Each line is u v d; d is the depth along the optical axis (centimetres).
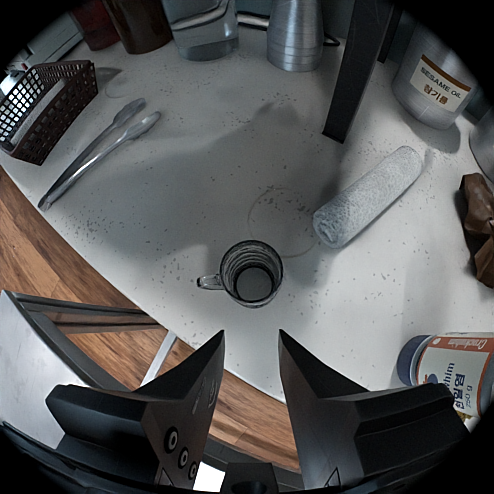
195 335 21.4
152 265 23.2
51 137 27.2
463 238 21.0
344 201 19.8
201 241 23.3
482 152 21.0
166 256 23.3
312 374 7.6
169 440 5.2
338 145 24.6
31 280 122.5
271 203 23.6
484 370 8.0
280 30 22.3
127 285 22.9
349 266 21.6
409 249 21.4
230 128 26.1
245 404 99.4
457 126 24.5
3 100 27.3
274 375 20.0
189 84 28.6
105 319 43.0
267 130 25.6
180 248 23.3
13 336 20.7
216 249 23.0
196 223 23.7
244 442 94.6
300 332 20.7
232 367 20.5
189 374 7.9
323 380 7.2
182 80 29.0
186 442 6.4
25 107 32.7
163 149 26.2
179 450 5.8
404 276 20.9
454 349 11.8
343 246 22.1
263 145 25.2
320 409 6.0
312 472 6.0
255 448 93.4
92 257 23.9
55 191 25.2
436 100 19.9
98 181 26.1
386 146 24.2
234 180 24.5
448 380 10.9
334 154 24.4
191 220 23.9
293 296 21.5
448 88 17.2
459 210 21.7
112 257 23.7
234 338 21.1
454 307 19.4
